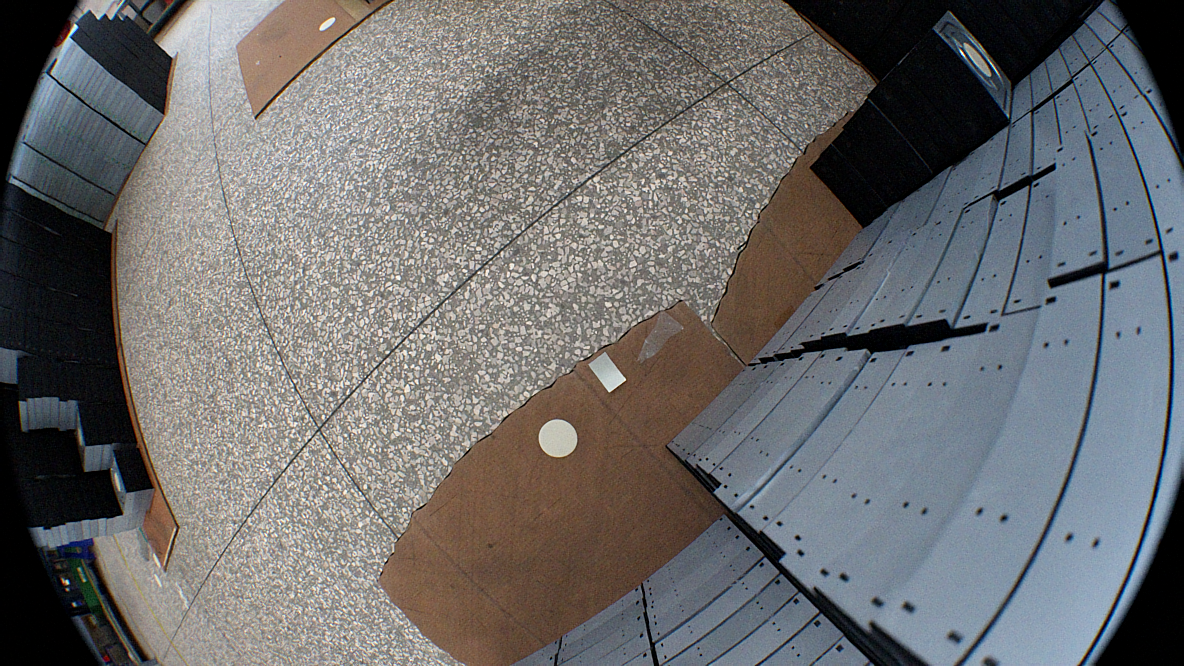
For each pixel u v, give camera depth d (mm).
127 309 554
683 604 364
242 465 509
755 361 524
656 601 409
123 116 443
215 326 551
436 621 474
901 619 62
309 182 596
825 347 338
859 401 221
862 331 275
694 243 577
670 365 543
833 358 304
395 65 639
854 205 560
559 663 395
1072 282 72
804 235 575
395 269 569
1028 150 157
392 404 537
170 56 731
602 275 569
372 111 619
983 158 245
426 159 599
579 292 565
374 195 589
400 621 476
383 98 624
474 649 466
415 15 667
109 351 478
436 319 557
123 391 499
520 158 598
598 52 637
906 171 414
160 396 520
